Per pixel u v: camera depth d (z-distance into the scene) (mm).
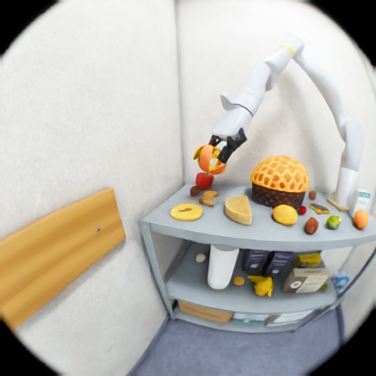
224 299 407
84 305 168
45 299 82
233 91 483
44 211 135
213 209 384
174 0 260
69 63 108
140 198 387
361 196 157
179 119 598
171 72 464
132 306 326
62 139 157
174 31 398
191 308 536
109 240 255
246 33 313
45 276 102
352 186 205
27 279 67
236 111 302
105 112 232
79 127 184
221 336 450
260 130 500
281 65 228
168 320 595
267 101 440
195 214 342
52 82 99
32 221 111
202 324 506
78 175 199
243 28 300
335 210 260
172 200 466
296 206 318
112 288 263
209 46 421
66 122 156
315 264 402
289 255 396
